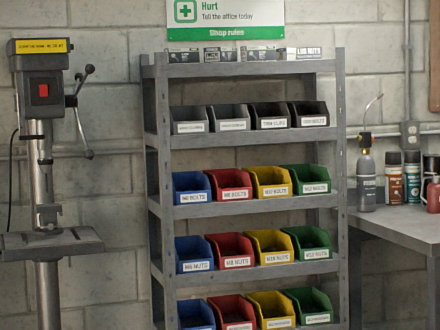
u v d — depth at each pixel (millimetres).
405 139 3366
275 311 3190
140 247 3157
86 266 3103
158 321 3177
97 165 3077
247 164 3240
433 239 2663
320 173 3110
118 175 3102
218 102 3182
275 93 3242
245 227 3264
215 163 3203
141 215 3143
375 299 3454
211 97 3172
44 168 2690
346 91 3324
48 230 2672
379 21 3336
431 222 2946
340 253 3045
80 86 2683
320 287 3327
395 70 3374
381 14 3333
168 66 2800
